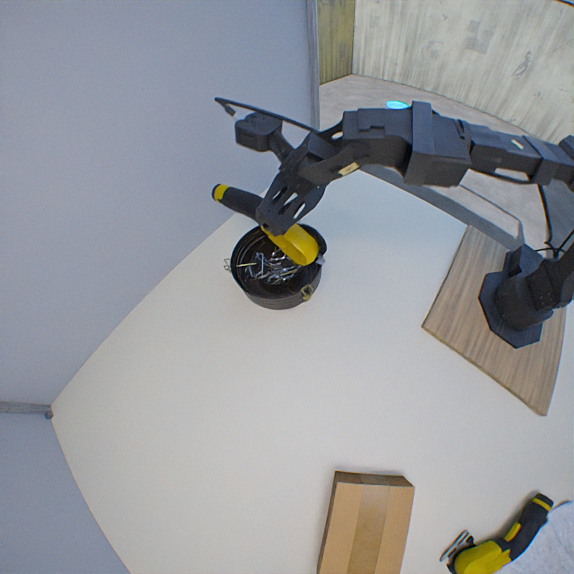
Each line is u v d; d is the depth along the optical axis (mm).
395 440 341
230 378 429
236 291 526
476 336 398
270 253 564
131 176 353
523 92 1892
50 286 314
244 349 457
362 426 362
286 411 390
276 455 350
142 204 406
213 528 280
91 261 371
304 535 270
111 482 316
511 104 2142
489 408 336
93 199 316
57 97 181
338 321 468
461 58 2155
